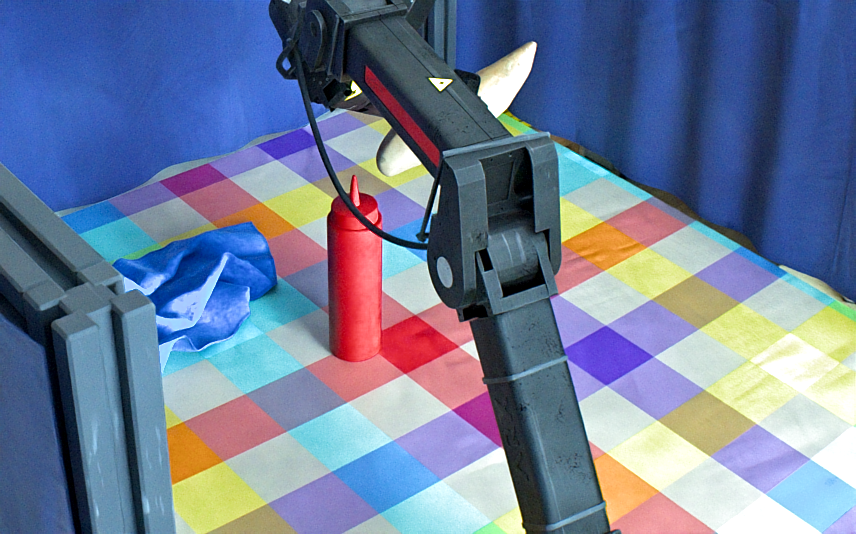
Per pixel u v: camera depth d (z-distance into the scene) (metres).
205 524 1.266
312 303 1.562
